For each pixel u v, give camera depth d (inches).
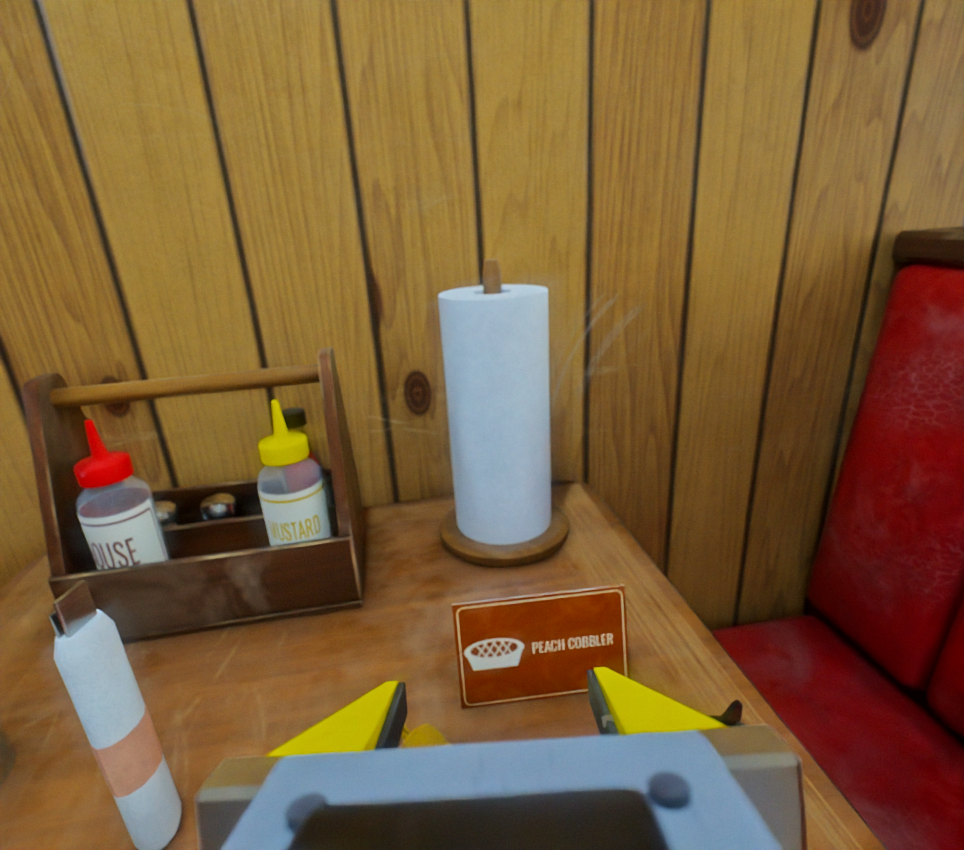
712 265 29.69
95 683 12.18
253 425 28.46
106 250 24.61
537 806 2.20
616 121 26.36
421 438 30.30
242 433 28.51
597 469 32.90
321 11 22.93
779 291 30.89
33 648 21.70
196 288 25.77
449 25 23.87
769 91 27.08
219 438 28.40
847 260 30.95
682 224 28.64
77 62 22.16
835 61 27.12
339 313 27.26
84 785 16.17
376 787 3.32
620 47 25.29
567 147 26.39
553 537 25.66
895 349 30.48
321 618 22.39
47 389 20.81
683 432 33.03
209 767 16.48
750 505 35.82
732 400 32.84
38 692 19.58
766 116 27.47
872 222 30.41
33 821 15.26
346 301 27.12
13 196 23.34
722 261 29.71
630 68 25.67
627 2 24.71
